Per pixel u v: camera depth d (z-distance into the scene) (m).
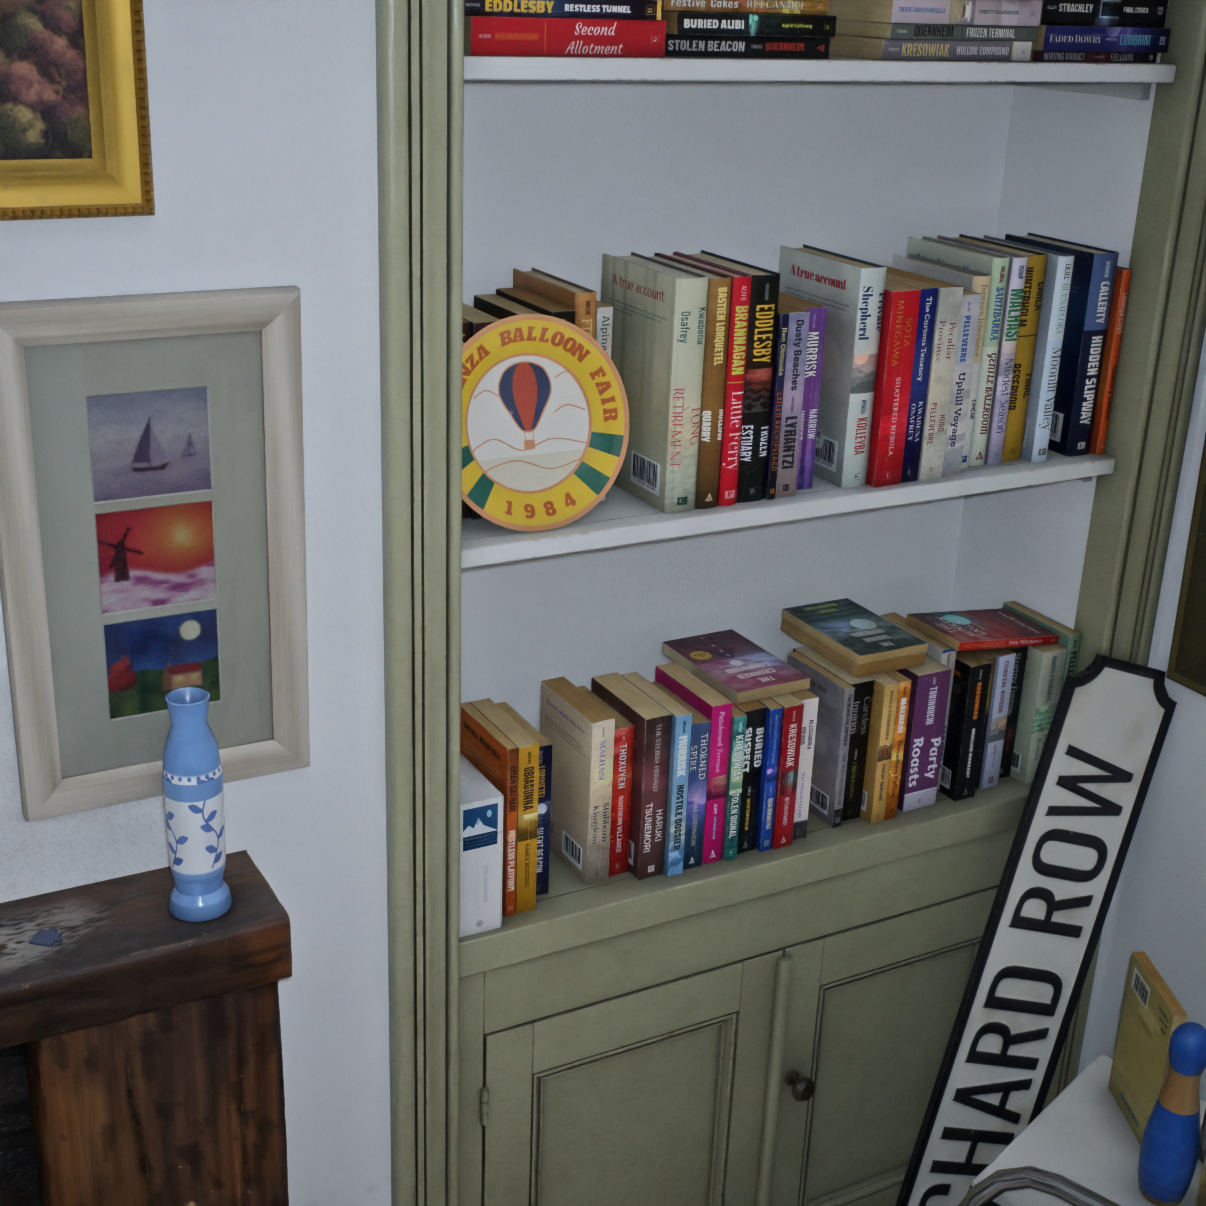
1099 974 2.449
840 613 2.215
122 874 1.610
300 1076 1.798
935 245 2.048
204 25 1.379
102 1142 1.553
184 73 1.384
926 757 2.161
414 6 1.440
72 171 1.345
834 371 1.927
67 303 1.371
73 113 1.340
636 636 2.194
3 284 1.371
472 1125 1.958
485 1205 2.012
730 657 2.099
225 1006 1.569
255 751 1.616
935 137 2.154
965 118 2.167
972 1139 2.264
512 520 1.737
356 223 1.502
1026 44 1.847
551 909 1.919
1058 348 2.033
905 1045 2.322
